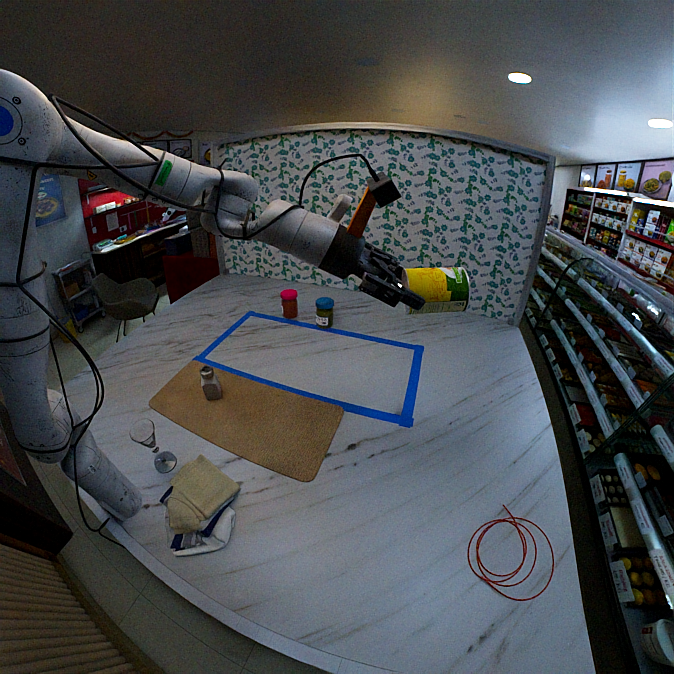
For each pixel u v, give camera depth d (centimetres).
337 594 31.7
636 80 63.8
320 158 106.2
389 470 56.1
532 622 21.5
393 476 54.6
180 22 72.8
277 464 56.1
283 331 103.4
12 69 51.0
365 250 43.3
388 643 23.2
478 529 40.7
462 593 29.5
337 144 100.6
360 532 43.2
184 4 60.4
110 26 57.2
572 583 24.9
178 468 51.3
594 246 268.9
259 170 116.9
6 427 94.9
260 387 77.1
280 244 37.4
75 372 184.6
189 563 32.7
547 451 55.0
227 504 44.6
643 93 69.7
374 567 36.4
